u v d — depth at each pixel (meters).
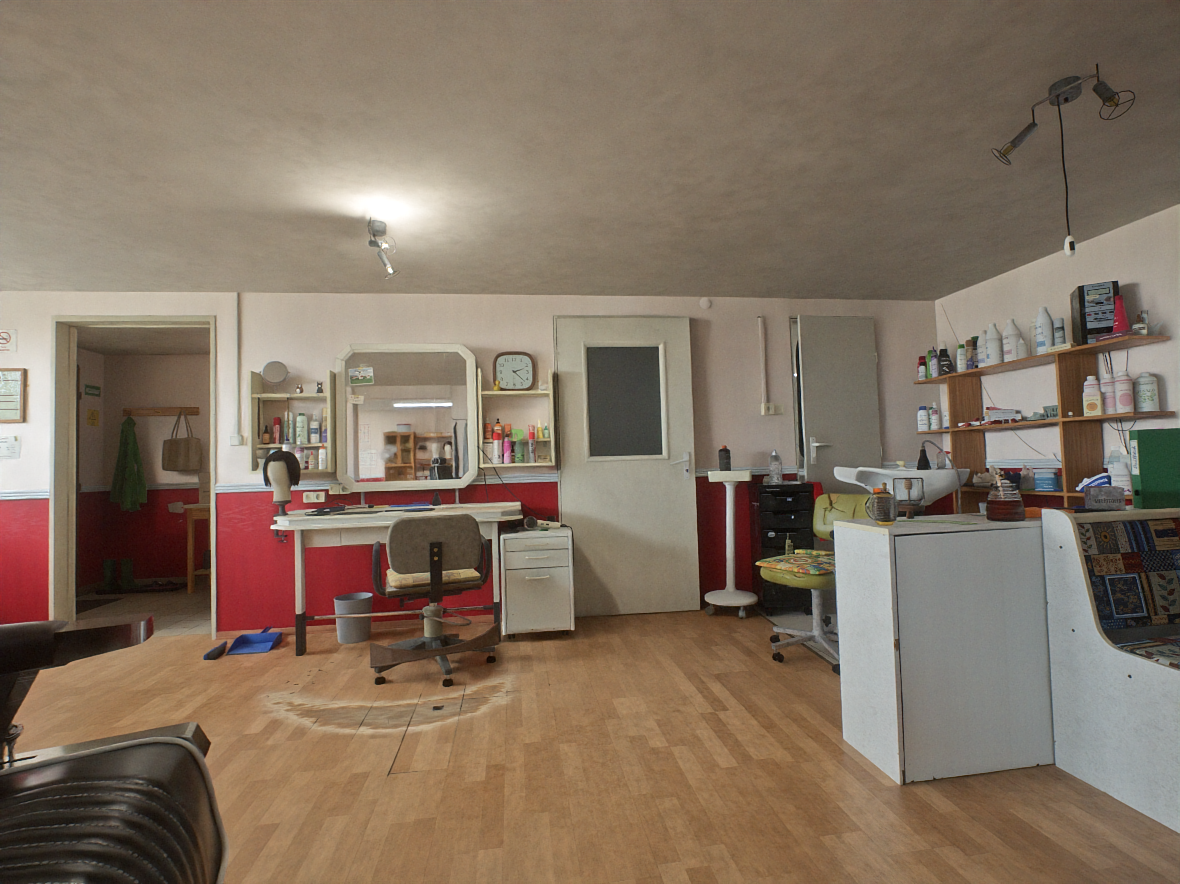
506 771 1.882
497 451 3.639
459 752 2.018
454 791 1.772
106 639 0.759
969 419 3.870
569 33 1.538
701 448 3.998
